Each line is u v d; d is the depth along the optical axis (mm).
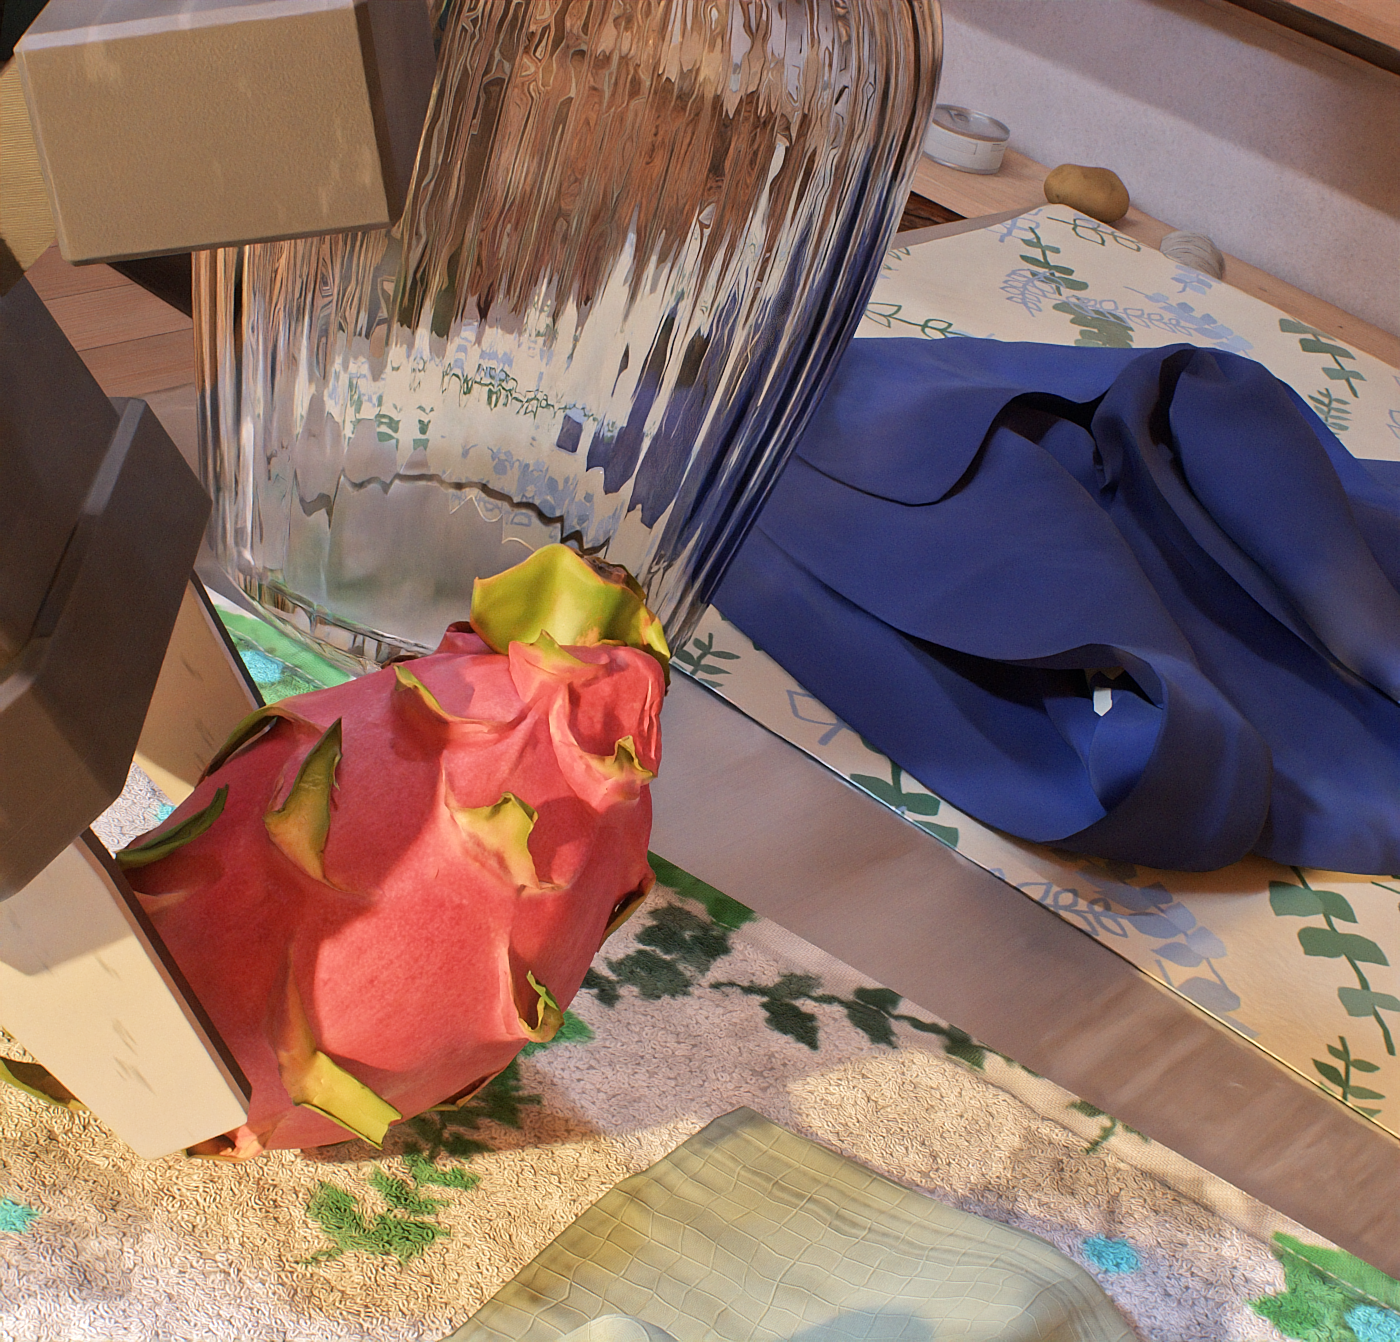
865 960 513
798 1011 485
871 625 633
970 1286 405
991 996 512
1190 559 699
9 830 324
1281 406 712
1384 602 659
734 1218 424
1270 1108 501
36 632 334
